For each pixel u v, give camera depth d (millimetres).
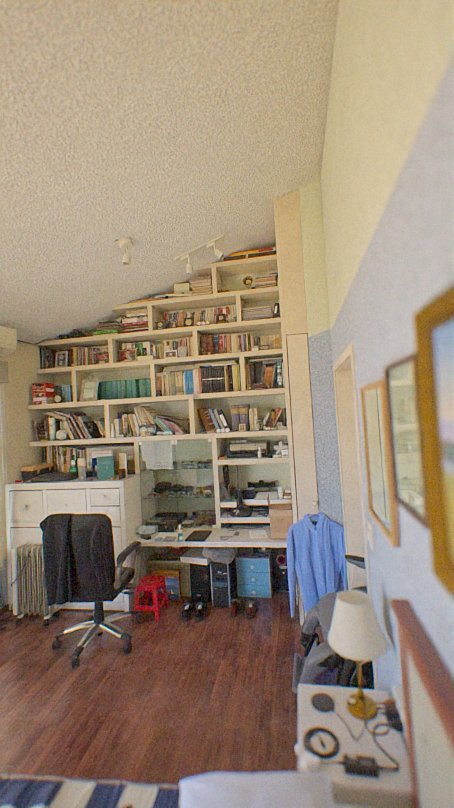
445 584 758
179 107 2017
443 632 892
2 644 3070
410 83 887
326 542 2991
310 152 2778
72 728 2199
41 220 2430
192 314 3990
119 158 2188
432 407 798
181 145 2267
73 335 4157
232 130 2298
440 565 802
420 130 837
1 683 2615
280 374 3623
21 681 2620
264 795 1054
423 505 888
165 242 3197
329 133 2408
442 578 779
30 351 4124
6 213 2271
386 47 1064
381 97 1139
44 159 2016
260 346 3759
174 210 2832
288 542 3072
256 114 2256
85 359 4198
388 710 1306
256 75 2007
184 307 4125
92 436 3982
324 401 3072
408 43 886
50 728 2210
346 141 1792
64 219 2497
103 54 1636
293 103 2281
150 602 3587
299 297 3130
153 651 2848
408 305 991
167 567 3676
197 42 1735
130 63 1714
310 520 3069
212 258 3798
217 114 2148
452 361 701
